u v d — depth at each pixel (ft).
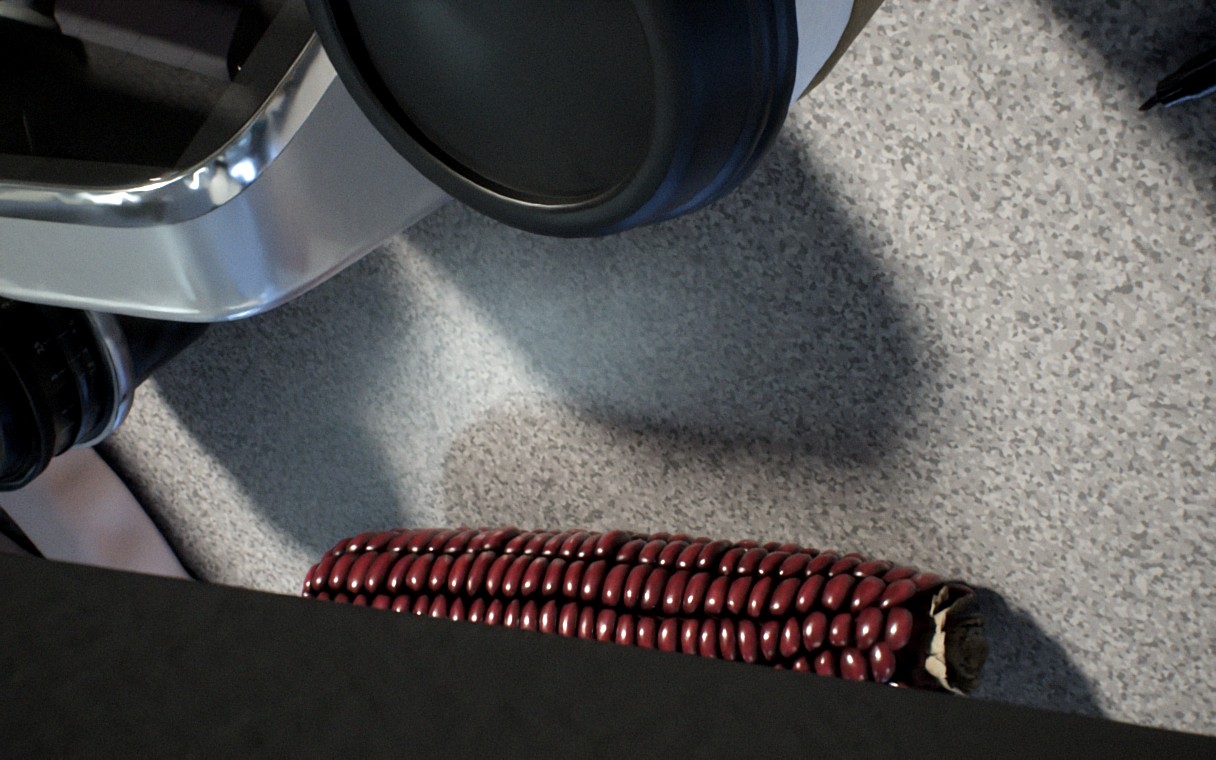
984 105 1.318
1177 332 1.327
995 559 1.489
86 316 1.669
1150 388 1.357
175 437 1.906
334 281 1.699
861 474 1.514
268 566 1.929
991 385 1.418
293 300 1.735
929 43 1.316
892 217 1.393
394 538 1.696
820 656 1.478
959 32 1.302
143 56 1.328
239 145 1.247
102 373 1.690
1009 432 1.430
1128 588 1.443
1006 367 1.405
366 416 1.759
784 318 1.481
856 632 1.469
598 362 1.593
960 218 1.367
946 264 1.389
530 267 1.581
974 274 1.382
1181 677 1.457
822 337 1.472
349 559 1.693
